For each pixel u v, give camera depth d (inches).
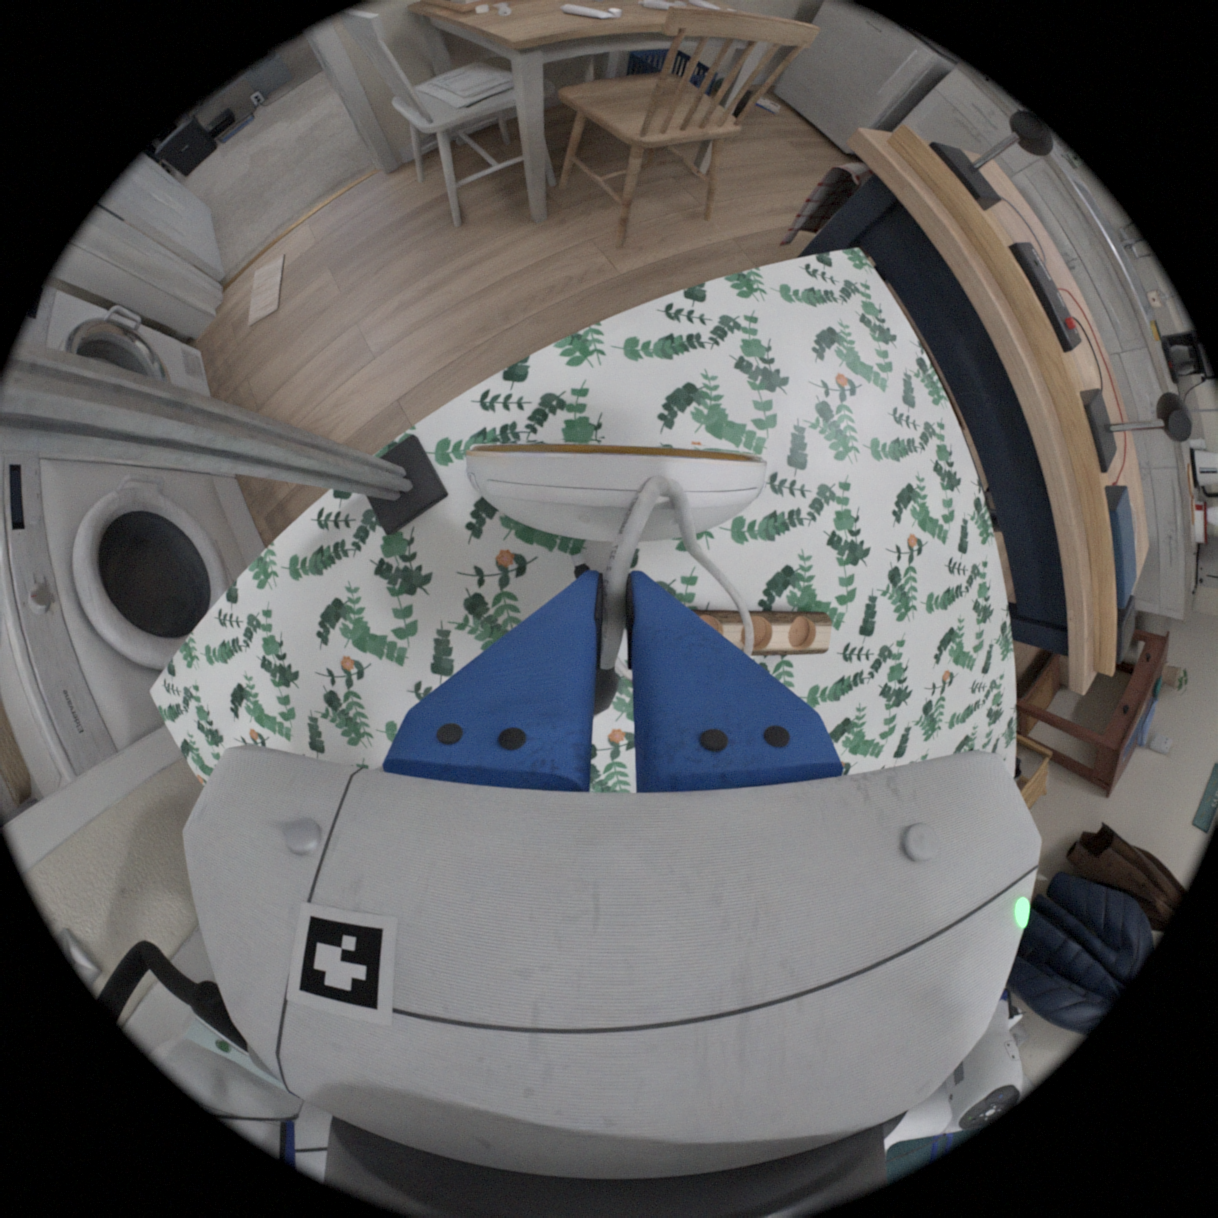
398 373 39.84
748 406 12.57
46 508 9.37
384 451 11.87
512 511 7.60
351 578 12.38
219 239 30.18
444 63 16.11
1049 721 39.16
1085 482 10.10
